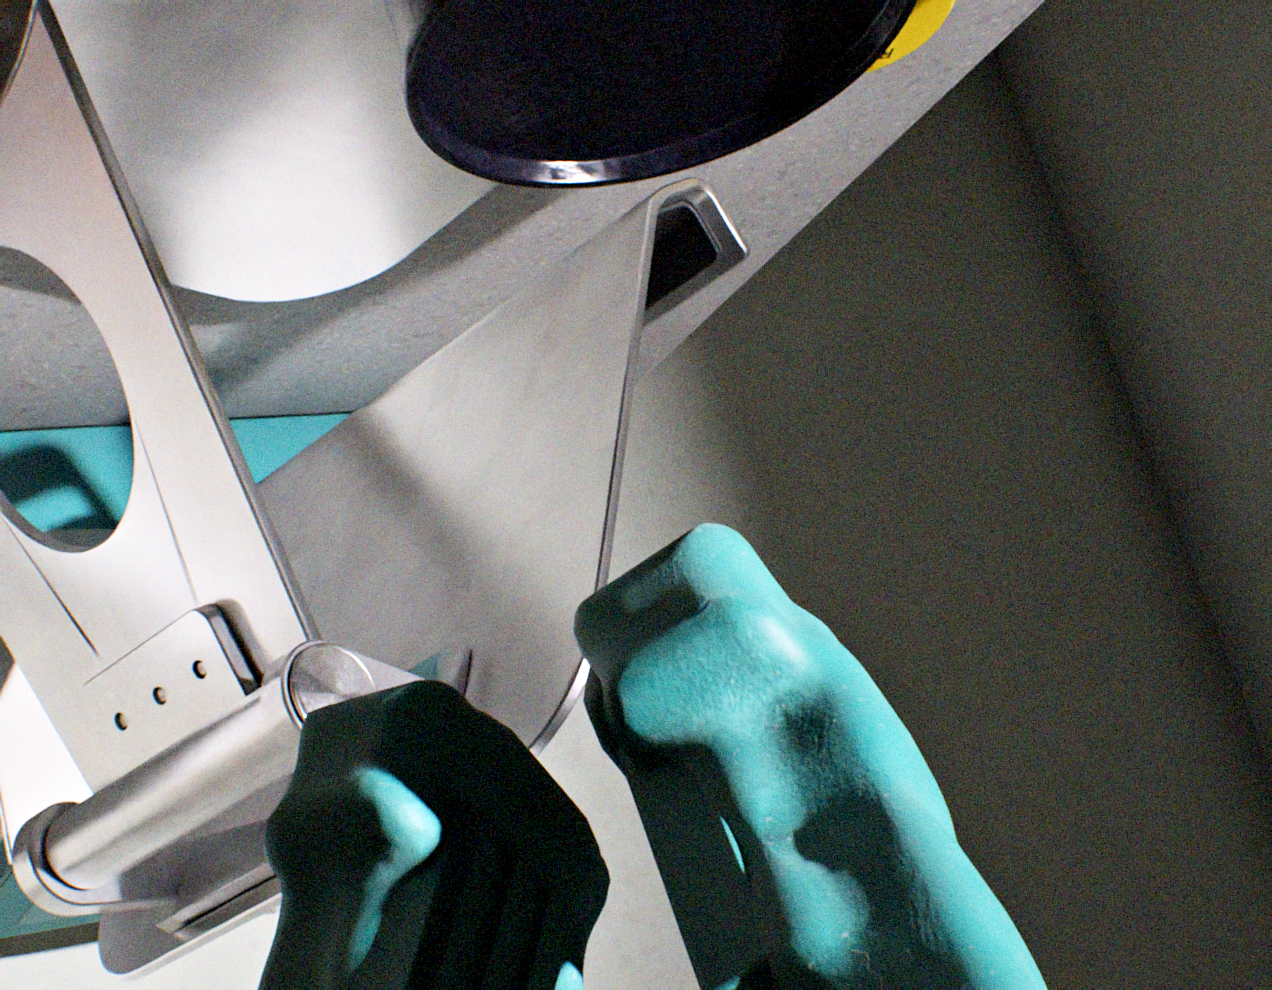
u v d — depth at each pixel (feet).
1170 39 3.473
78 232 1.280
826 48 1.168
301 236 1.733
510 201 1.813
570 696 1.204
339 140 1.615
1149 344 3.534
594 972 2.586
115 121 1.509
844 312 3.306
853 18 1.147
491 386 1.487
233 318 1.867
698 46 1.129
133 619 1.329
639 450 2.975
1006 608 3.213
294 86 1.532
